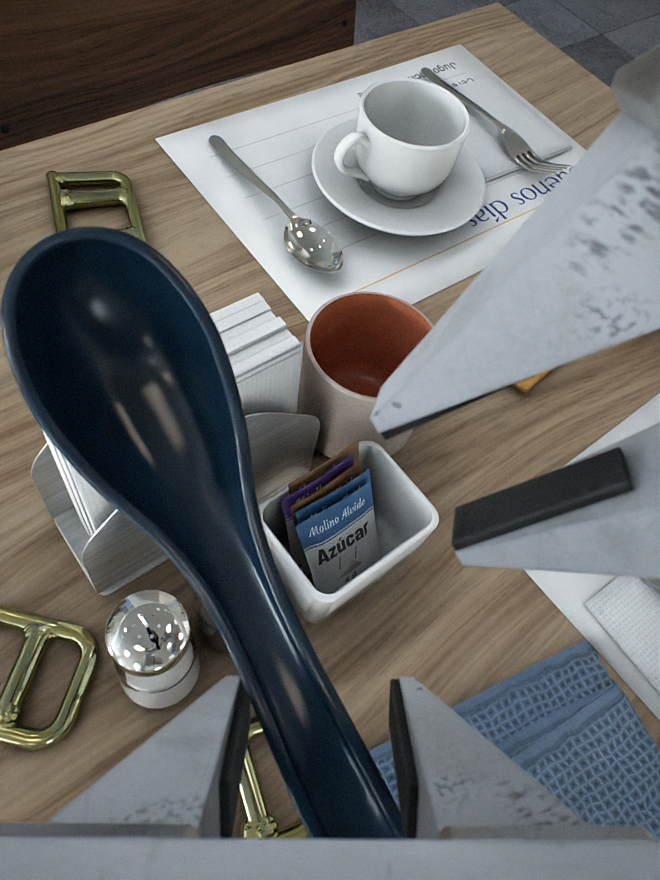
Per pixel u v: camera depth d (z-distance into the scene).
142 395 0.160
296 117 0.617
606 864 0.071
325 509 0.359
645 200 0.084
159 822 0.099
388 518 0.415
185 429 0.160
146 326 0.155
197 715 0.130
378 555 0.404
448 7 2.212
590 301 0.092
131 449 0.156
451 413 0.476
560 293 0.093
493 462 0.460
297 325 0.497
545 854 0.072
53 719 0.341
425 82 0.541
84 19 0.674
